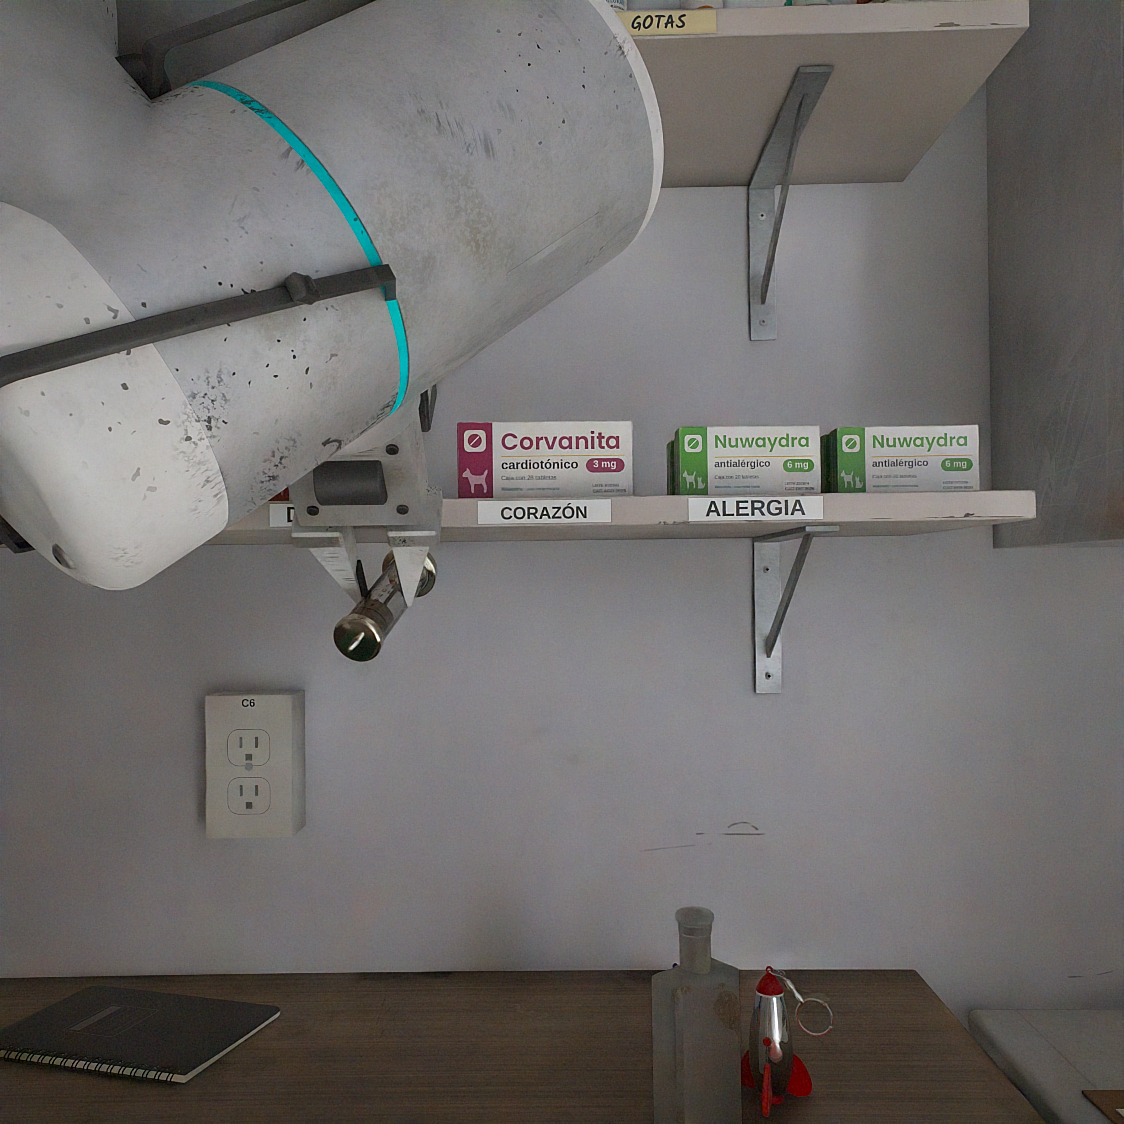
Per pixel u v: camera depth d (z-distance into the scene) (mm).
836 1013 795
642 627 896
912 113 764
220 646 901
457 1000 827
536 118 286
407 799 896
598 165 303
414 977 876
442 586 899
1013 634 890
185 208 236
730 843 891
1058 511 769
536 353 901
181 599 903
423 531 537
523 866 894
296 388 254
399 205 262
